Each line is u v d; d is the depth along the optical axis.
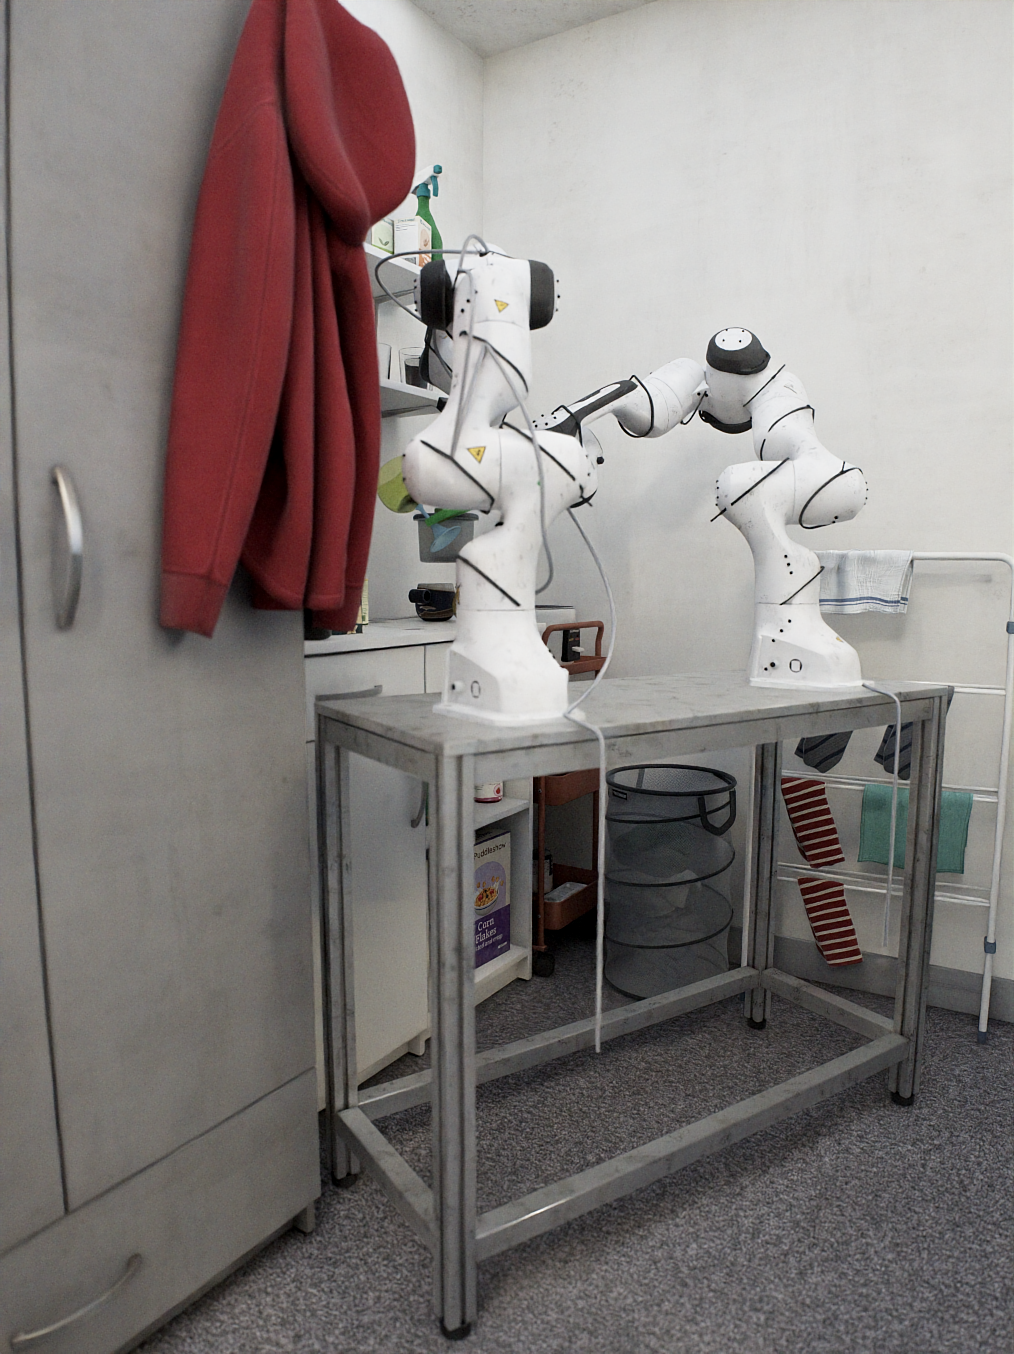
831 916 1.984
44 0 0.860
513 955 2.147
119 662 0.994
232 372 0.982
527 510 1.233
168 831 1.062
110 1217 1.017
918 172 1.917
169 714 1.054
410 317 2.279
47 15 0.864
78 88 0.900
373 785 1.646
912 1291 1.207
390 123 1.098
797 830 2.001
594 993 2.138
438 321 1.374
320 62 1.008
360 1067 1.660
